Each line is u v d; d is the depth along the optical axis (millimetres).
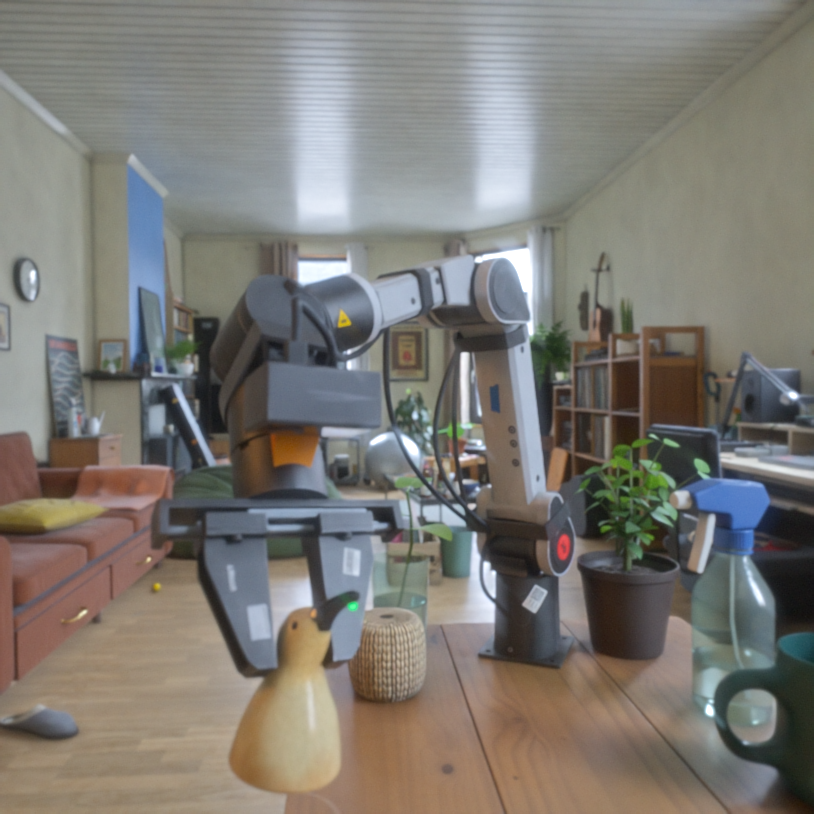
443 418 8164
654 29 3510
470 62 3843
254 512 387
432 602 3353
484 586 780
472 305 628
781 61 3541
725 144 4087
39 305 4429
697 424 4312
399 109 4481
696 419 4324
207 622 3089
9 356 4043
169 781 1833
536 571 740
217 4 3247
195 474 4748
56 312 4678
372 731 582
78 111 4473
